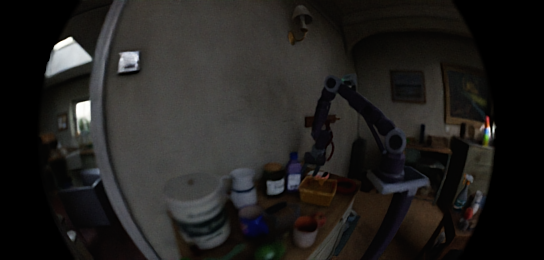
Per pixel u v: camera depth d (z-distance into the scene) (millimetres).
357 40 1453
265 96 737
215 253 313
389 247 648
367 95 1903
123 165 324
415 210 893
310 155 668
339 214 464
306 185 716
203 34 472
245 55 626
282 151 868
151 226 383
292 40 820
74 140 840
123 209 292
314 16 1028
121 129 317
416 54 1024
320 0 1074
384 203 1286
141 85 352
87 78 948
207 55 506
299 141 975
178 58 429
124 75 295
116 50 242
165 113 432
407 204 319
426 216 692
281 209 550
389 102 1616
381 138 1805
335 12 1292
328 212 490
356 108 440
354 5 1062
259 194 678
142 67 340
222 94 580
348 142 1807
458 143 539
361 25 1283
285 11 769
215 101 563
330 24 1277
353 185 612
